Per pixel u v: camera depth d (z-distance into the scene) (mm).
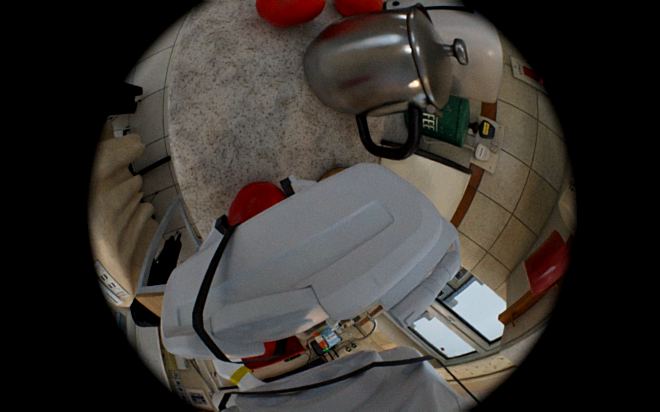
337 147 177
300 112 125
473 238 294
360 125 140
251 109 95
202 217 111
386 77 61
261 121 108
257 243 61
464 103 114
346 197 71
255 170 130
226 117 85
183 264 58
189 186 89
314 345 898
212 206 115
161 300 120
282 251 55
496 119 139
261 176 137
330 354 836
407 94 67
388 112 105
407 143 105
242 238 65
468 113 124
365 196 68
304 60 85
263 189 106
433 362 456
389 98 79
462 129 138
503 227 196
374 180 76
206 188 103
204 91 56
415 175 201
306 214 68
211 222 120
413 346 660
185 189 87
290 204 76
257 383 135
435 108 65
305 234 59
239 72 66
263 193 104
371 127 192
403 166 208
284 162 146
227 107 80
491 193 224
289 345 868
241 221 96
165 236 571
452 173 176
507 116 101
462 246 332
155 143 312
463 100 115
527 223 114
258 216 75
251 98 89
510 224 173
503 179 180
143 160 273
